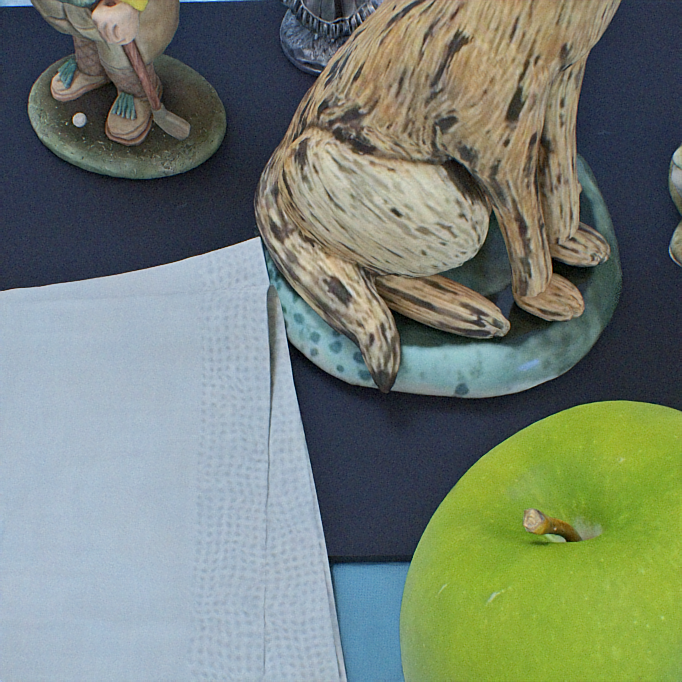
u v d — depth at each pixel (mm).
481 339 467
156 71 517
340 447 469
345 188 442
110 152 509
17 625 438
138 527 451
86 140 509
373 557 453
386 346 455
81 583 444
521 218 439
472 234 445
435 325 465
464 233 444
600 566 350
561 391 479
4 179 516
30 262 500
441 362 465
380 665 440
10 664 433
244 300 468
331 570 454
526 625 350
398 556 453
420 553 380
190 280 487
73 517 452
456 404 476
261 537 450
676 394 478
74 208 511
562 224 470
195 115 512
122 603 441
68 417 468
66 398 471
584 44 391
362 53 430
